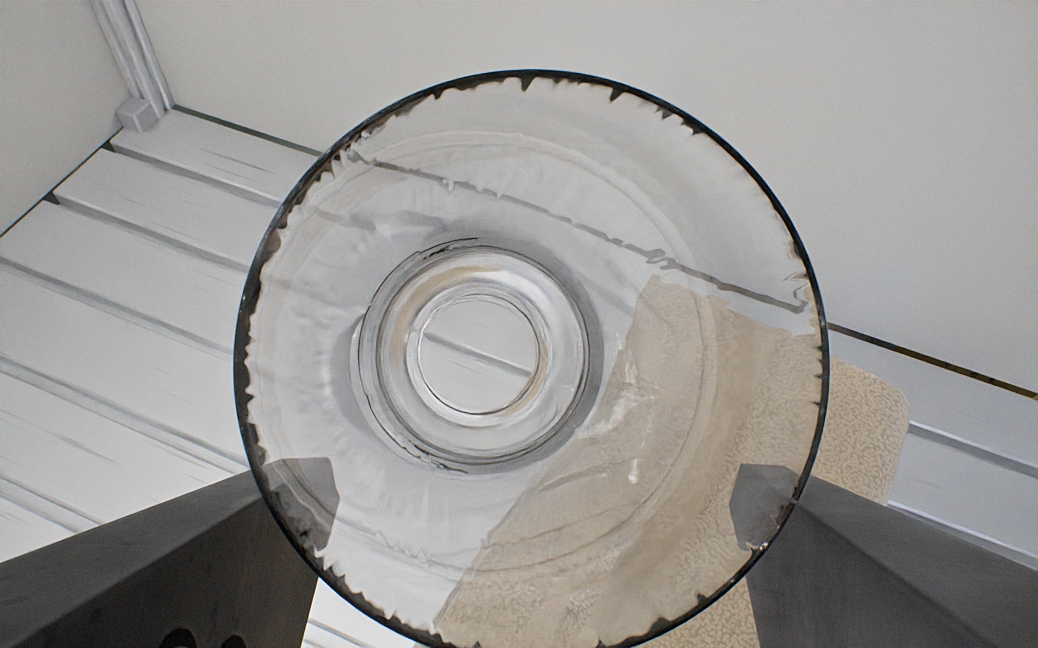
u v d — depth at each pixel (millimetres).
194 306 444
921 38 311
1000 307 406
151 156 520
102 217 494
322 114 498
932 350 452
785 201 407
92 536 61
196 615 61
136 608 52
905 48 317
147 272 457
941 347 447
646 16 352
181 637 59
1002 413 436
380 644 339
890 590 53
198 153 523
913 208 378
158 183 503
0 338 422
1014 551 388
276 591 80
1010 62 304
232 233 481
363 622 344
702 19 343
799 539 73
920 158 355
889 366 451
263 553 76
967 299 411
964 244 383
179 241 477
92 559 55
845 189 385
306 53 458
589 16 364
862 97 342
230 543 68
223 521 67
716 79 364
